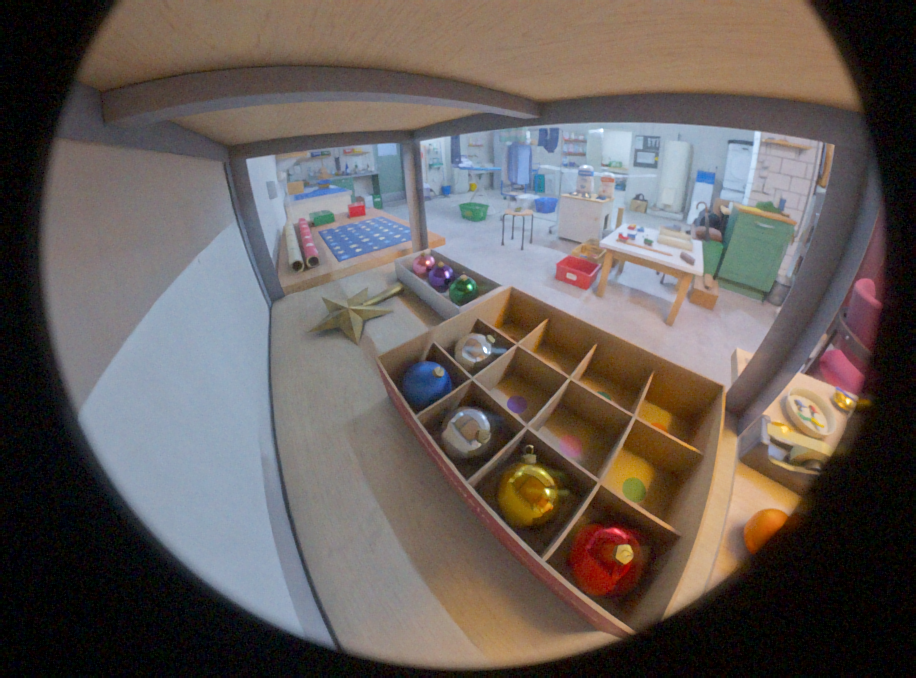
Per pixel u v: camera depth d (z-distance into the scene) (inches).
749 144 97.04
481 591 3.26
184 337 4.75
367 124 16.35
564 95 9.78
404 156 23.59
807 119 3.23
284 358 12.24
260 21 2.63
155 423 2.31
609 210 110.06
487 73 7.36
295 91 5.02
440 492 6.38
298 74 4.91
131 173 3.38
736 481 5.09
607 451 7.02
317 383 10.85
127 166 3.19
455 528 5.17
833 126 2.52
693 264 46.76
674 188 157.36
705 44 3.09
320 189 107.81
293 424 8.36
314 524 4.69
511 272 90.95
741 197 110.95
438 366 9.95
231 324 8.78
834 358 13.08
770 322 43.52
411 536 4.86
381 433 8.61
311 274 23.17
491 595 3.13
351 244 31.63
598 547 3.12
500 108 9.99
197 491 2.32
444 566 4.00
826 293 3.50
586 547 3.28
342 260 26.52
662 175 165.18
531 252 108.52
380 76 6.37
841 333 11.46
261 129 11.05
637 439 6.53
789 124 3.82
